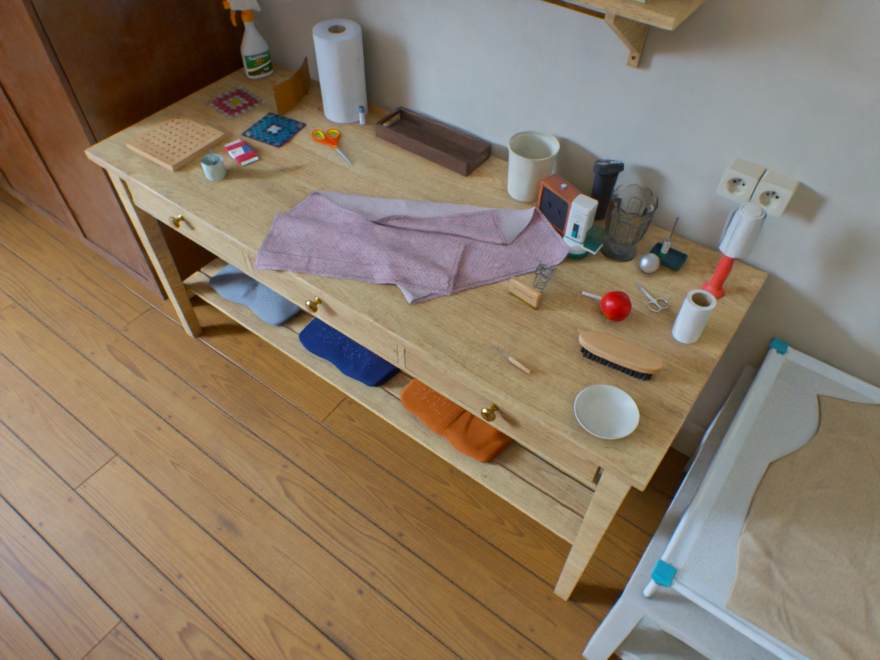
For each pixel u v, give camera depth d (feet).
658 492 6.164
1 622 5.340
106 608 5.421
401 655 5.210
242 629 5.325
